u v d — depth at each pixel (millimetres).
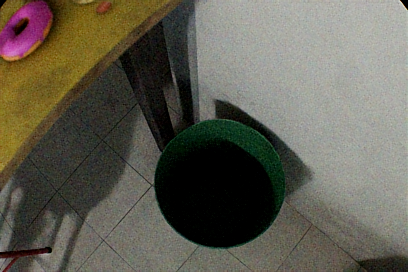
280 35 437
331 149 589
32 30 355
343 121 490
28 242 1036
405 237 601
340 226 869
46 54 384
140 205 1072
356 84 399
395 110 372
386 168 489
